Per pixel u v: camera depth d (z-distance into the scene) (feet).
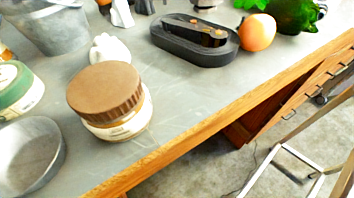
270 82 0.818
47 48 0.966
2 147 0.610
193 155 3.801
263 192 3.250
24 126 0.639
